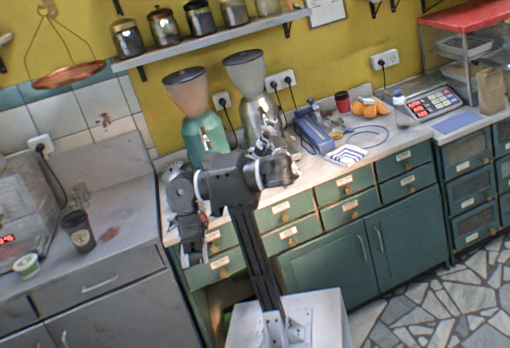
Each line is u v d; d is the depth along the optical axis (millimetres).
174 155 2248
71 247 1759
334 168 1921
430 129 2057
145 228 1771
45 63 1971
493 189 2293
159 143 2230
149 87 2152
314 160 2024
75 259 1678
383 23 2529
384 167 2013
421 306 2167
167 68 2161
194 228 1386
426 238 2199
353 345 1857
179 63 2176
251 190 1366
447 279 2284
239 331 1695
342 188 1957
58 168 2075
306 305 1741
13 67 1931
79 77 1757
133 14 2053
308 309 1709
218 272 1832
